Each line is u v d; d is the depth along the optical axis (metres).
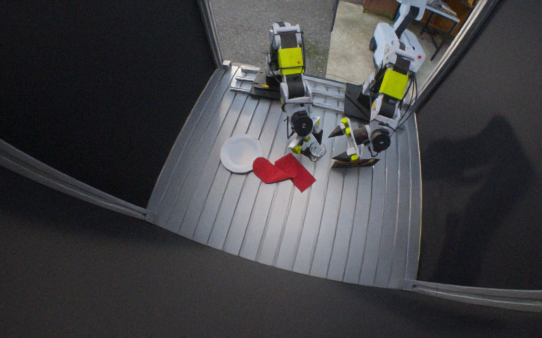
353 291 0.400
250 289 0.234
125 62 0.460
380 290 0.481
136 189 0.637
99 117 0.429
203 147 0.807
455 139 0.541
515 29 0.264
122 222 0.379
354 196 0.704
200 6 0.679
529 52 0.234
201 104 0.905
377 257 0.618
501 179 0.327
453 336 0.116
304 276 0.537
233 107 0.889
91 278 0.092
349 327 0.152
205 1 0.657
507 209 0.291
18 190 0.151
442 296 0.379
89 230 0.191
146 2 0.443
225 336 0.095
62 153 0.340
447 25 2.389
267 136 0.819
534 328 0.079
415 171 0.734
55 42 0.253
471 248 0.373
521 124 0.278
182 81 0.759
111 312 0.071
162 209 0.702
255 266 0.493
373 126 0.574
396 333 0.138
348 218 0.672
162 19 0.533
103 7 0.327
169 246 0.350
